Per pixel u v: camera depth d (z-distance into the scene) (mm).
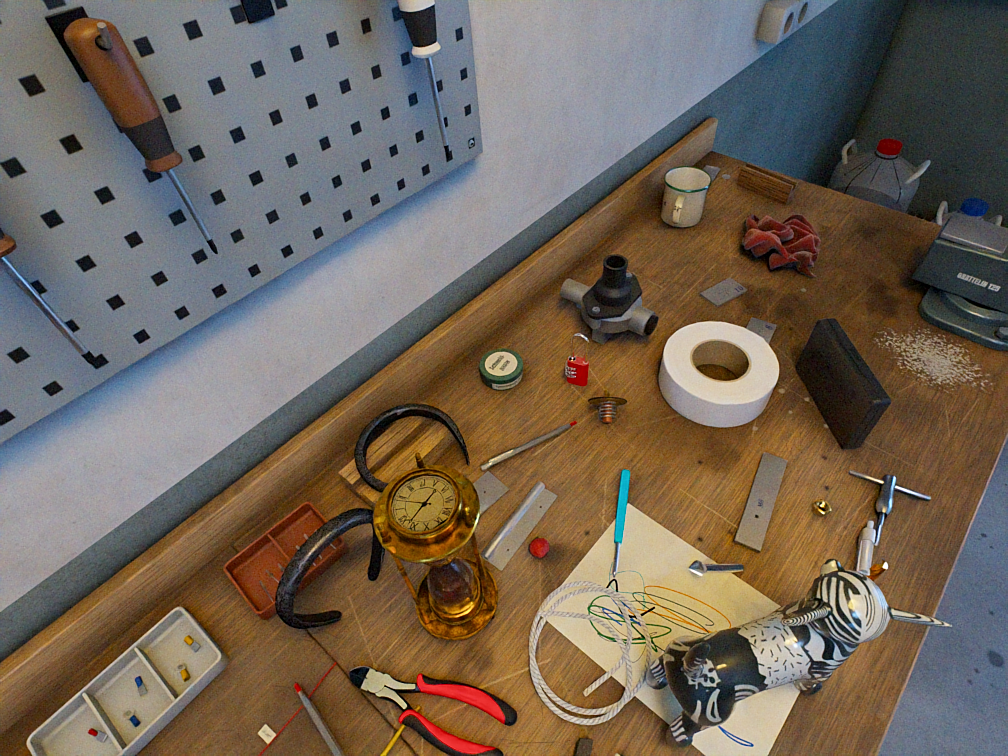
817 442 781
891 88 2219
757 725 572
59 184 414
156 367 564
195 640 649
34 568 567
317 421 758
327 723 593
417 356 829
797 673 492
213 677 621
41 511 545
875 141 2363
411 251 755
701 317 946
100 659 645
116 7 391
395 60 572
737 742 563
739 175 1172
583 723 576
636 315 864
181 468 643
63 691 625
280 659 635
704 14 1031
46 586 587
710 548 692
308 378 724
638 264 1041
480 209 820
